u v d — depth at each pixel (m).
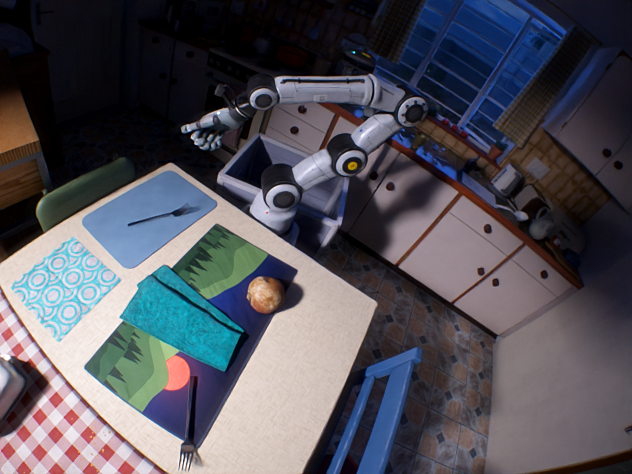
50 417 0.335
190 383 0.503
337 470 0.502
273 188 0.842
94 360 0.448
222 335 0.596
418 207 1.711
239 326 0.642
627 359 0.823
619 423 0.680
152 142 2.086
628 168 1.104
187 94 1.992
